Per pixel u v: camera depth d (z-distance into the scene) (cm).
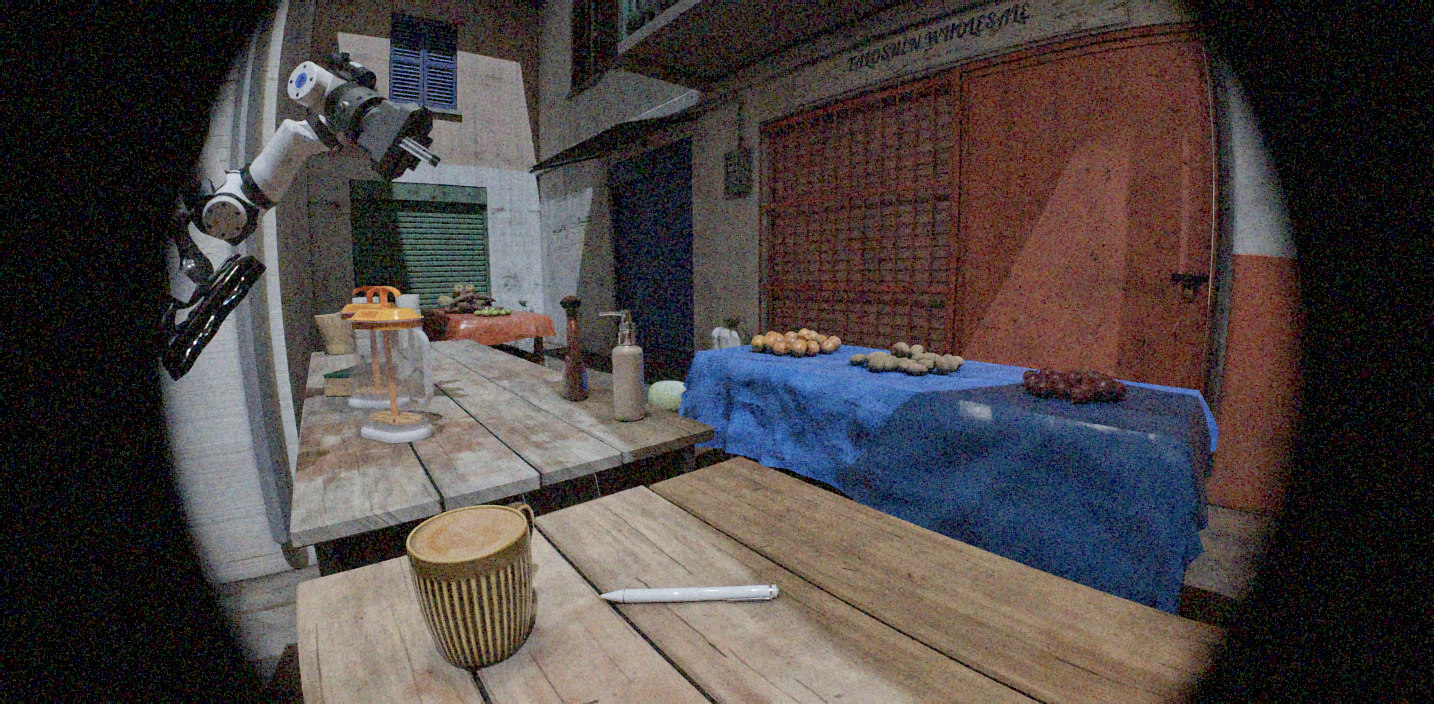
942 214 308.7
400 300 163.6
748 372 203.4
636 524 52.8
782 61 364.2
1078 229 243.4
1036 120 251.7
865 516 54.5
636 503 57.7
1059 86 240.2
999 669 31.4
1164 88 203.6
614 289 616.0
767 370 197.6
